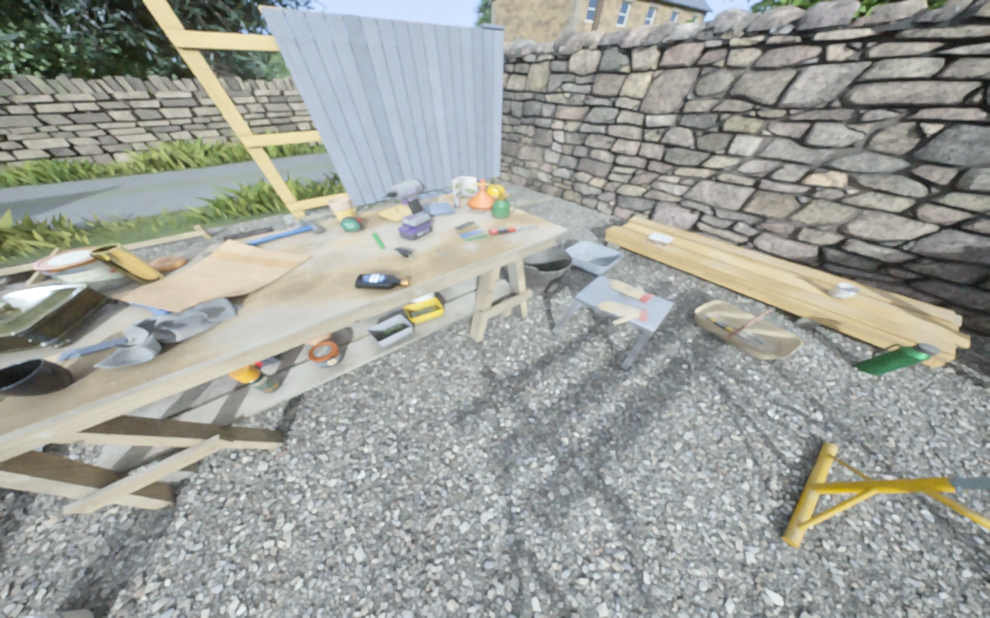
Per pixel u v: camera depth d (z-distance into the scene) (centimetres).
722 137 192.4
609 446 107.5
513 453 105.1
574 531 87.3
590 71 233.3
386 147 278.9
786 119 166.4
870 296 156.8
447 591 77.1
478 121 316.6
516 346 147.8
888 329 135.1
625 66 213.8
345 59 217.9
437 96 274.1
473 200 128.3
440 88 270.8
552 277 166.8
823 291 159.4
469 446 107.2
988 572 79.3
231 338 64.3
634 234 218.8
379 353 113.8
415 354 143.8
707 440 108.9
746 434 110.9
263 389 95.9
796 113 163.3
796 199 181.3
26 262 218.2
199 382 62.5
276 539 85.9
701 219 230.6
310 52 204.5
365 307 76.5
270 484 98.0
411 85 255.2
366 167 280.7
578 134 271.0
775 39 152.4
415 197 95.3
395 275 84.8
